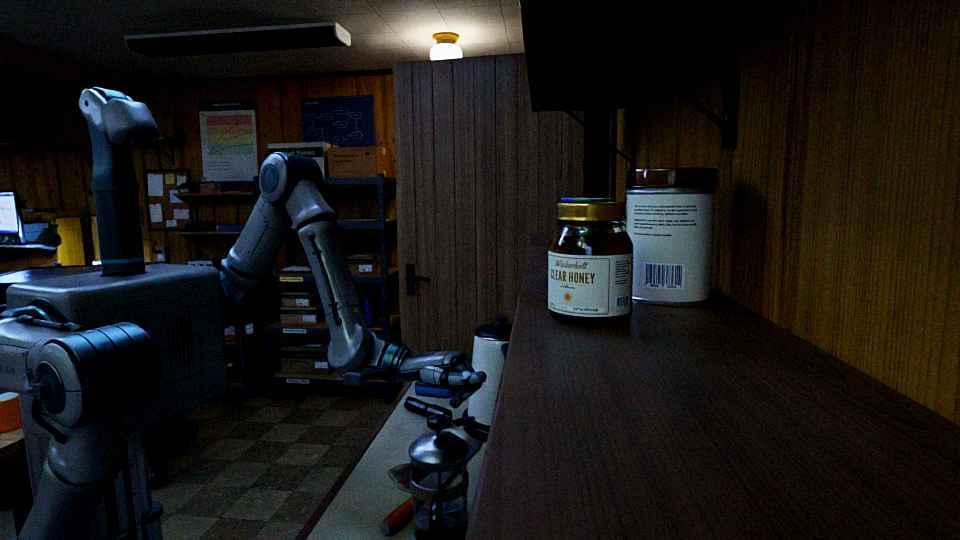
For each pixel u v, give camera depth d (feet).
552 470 0.631
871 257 0.955
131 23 8.256
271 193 2.875
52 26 8.322
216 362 2.992
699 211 1.509
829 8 1.096
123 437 1.784
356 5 7.678
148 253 13.069
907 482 0.593
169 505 7.518
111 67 10.970
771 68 1.373
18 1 7.244
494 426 0.755
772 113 1.368
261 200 3.004
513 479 0.612
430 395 4.159
